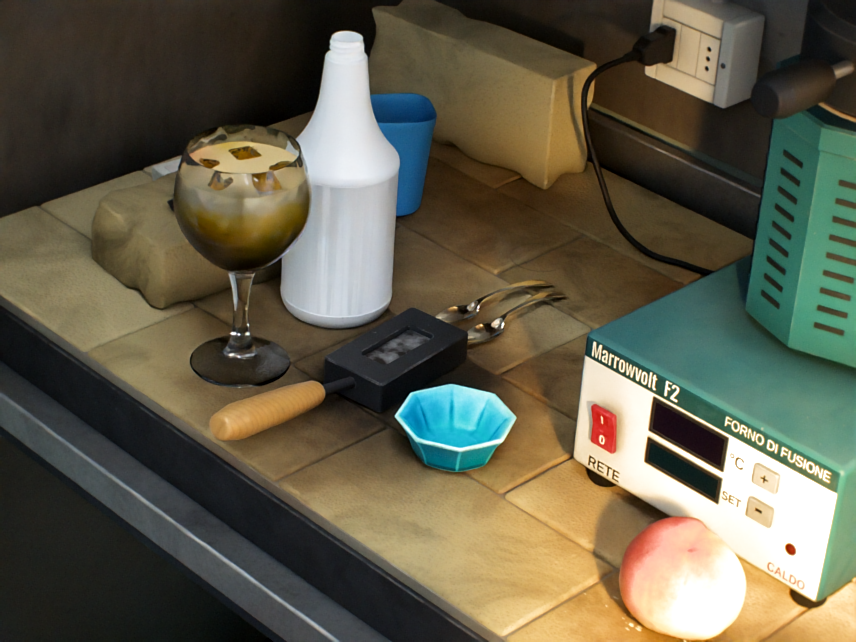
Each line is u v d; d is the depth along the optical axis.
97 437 1.678
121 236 1.735
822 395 1.430
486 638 1.402
